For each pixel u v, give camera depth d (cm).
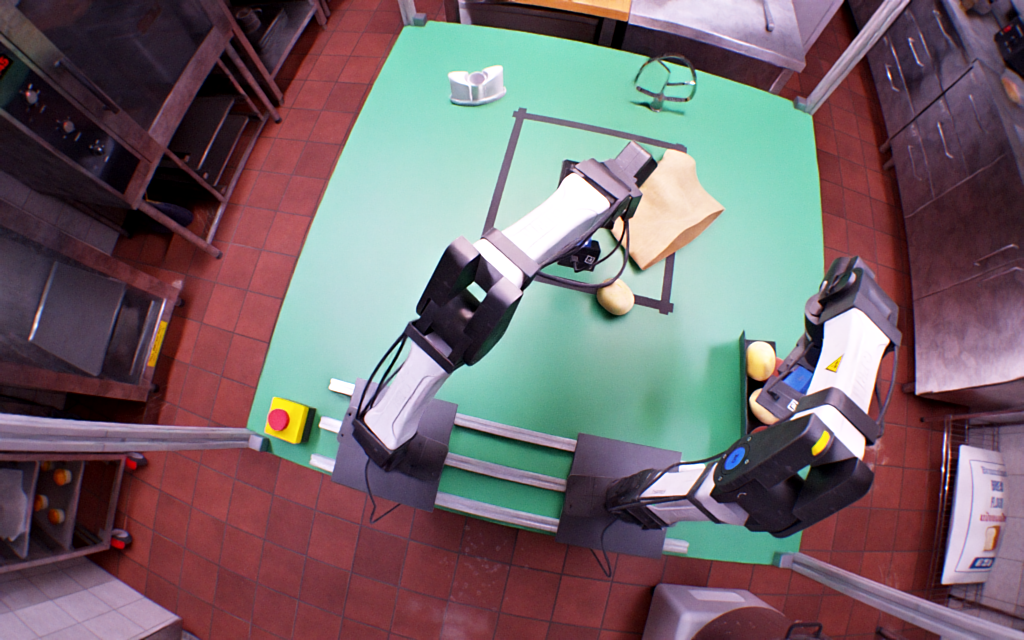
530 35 101.1
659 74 97.8
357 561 147.2
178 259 180.3
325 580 144.7
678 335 80.6
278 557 146.5
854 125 202.5
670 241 80.2
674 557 147.5
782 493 33.4
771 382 54.1
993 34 123.1
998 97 109.6
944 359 133.9
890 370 165.3
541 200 88.0
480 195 88.3
